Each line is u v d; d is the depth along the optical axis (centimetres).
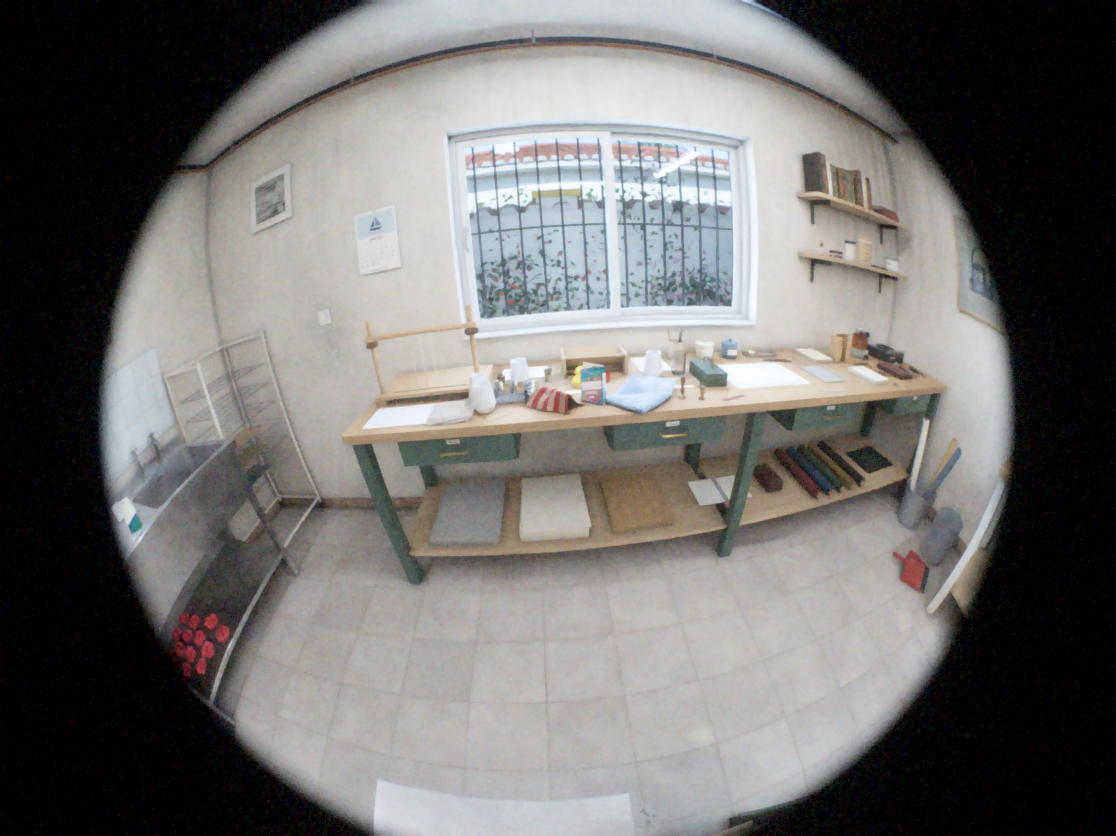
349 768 68.6
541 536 161.8
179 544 79.2
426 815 25.4
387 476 212.9
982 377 94.5
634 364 170.7
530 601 154.9
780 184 144.9
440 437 123.9
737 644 119.4
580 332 180.5
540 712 103.7
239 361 172.1
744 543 172.4
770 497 171.8
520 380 152.5
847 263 145.0
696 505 175.1
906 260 147.7
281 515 210.6
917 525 141.4
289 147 120.1
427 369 184.7
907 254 144.8
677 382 146.9
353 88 110.7
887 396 126.1
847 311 177.0
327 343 173.9
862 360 168.1
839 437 218.8
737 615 132.9
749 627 125.6
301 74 75.6
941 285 119.4
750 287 178.3
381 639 131.6
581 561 176.5
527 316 185.1
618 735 92.3
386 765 75.1
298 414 191.1
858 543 150.4
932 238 113.8
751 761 69.0
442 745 88.2
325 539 191.6
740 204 162.7
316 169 130.4
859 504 178.2
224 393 169.4
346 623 137.1
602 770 79.5
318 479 212.6
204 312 144.5
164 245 91.9
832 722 69.1
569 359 155.7
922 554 122.7
